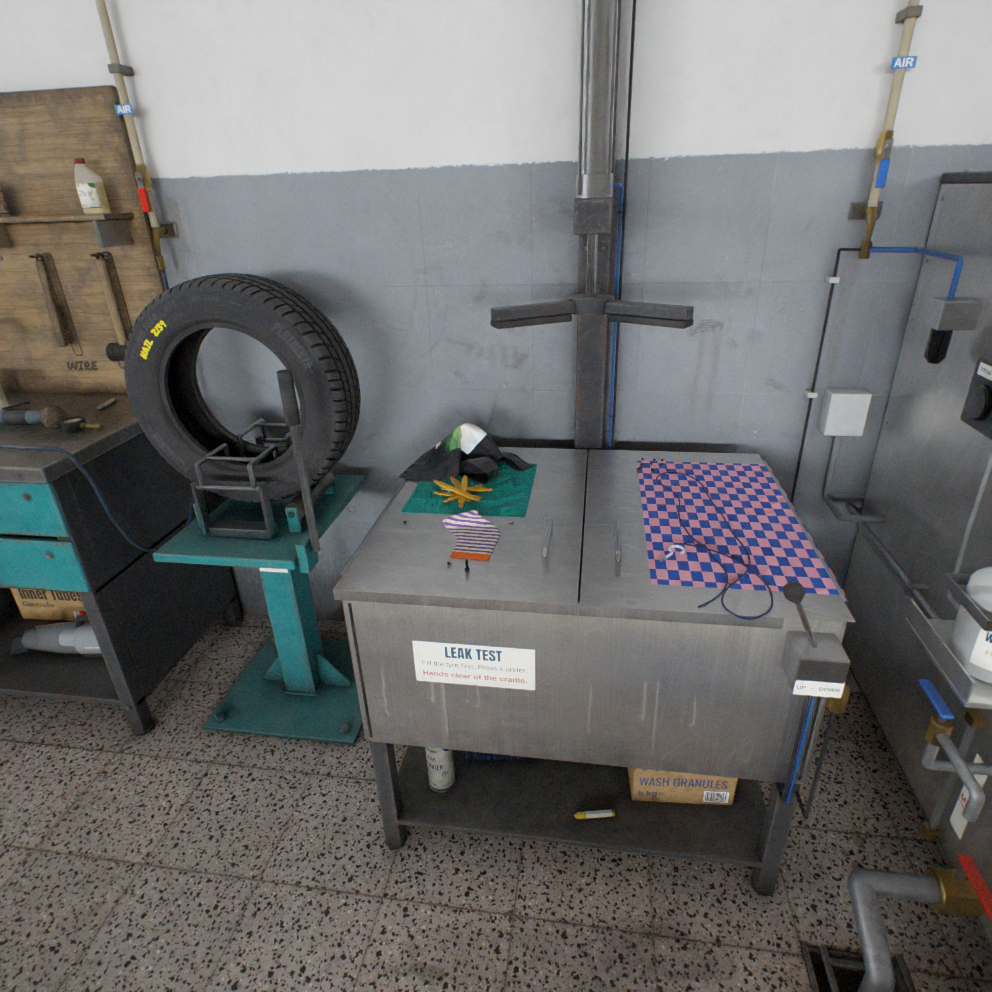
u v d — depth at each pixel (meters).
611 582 1.187
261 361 1.955
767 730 1.193
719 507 1.444
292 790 1.692
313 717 1.911
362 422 1.993
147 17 1.594
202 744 1.845
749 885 1.425
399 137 1.626
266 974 1.293
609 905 1.395
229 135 1.685
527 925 1.363
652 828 1.450
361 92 1.594
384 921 1.380
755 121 1.496
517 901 1.409
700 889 1.420
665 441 1.870
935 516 1.449
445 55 1.533
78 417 1.745
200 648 2.241
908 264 1.577
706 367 1.760
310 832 1.578
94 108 1.679
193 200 1.773
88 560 1.645
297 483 1.628
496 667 1.226
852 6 1.379
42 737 1.889
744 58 1.447
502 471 1.669
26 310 1.967
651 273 1.676
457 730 1.317
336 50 1.563
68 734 1.896
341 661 2.137
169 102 1.672
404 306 1.813
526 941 1.334
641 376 1.798
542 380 1.846
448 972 1.285
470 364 1.858
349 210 1.722
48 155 1.750
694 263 1.650
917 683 1.500
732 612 1.087
